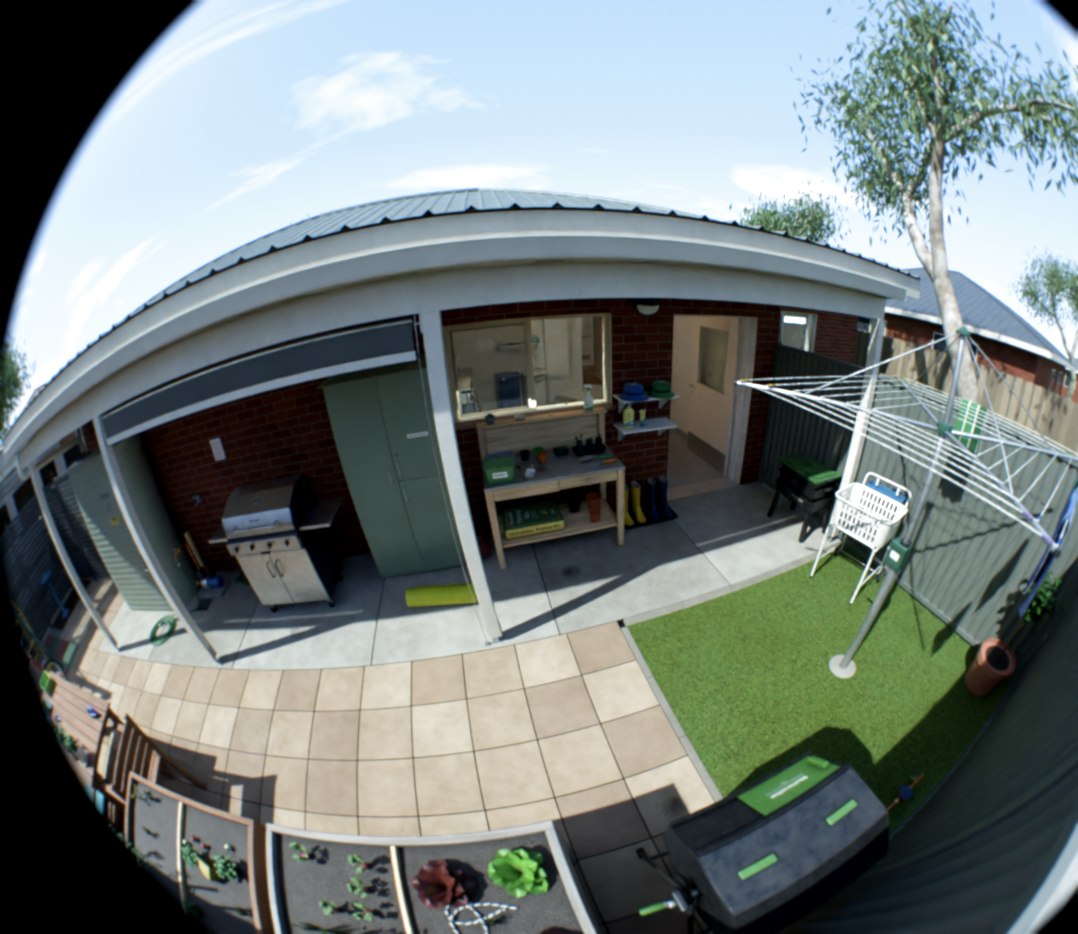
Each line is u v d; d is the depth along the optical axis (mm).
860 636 2083
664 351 3709
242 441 2476
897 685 1999
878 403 2980
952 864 302
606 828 1398
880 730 1719
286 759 1320
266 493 2239
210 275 998
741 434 4601
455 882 639
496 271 1664
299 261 1205
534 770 1707
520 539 3367
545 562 3464
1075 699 407
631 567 3414
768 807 823
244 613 2322
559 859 804
